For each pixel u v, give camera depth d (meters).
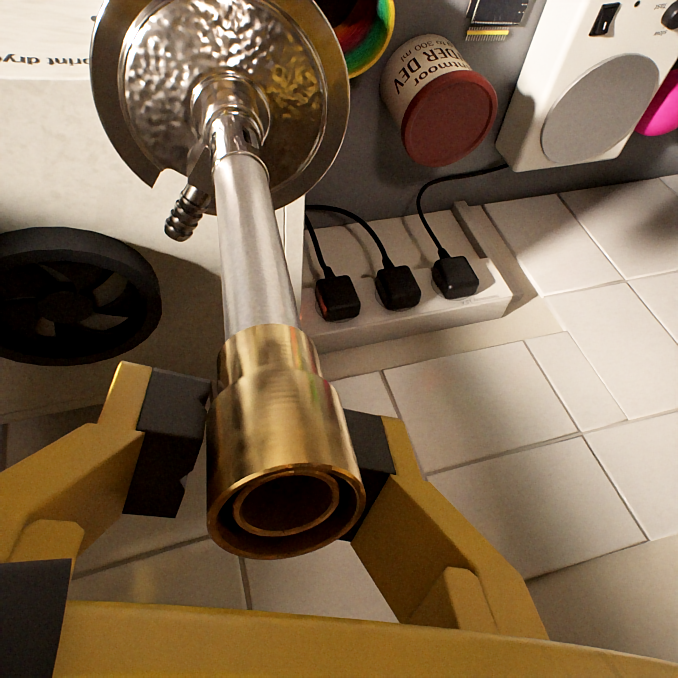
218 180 0.144
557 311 0.584
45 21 0.251
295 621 0.057
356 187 0.597
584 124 0.555
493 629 0.073
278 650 0.053
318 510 0.080
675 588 0.433
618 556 0.442
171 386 0.090
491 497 0.453
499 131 0.597
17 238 0.272
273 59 0.188
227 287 0.107
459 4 0.477
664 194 0.724
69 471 0.069
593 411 0.514
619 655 0.070
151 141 0.198
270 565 0.405
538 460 0.477
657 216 0.696
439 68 0.457
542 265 0.624
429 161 0.501
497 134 0.602
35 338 0.319
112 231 0.292
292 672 0.051
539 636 0.076
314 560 0.410
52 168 0.256
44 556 0.060
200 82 0.185
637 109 0.563
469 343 0.553
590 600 0.420
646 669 0.069
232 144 0.153
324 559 0.411
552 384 0.529
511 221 0.664
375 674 0.054
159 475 0.086
